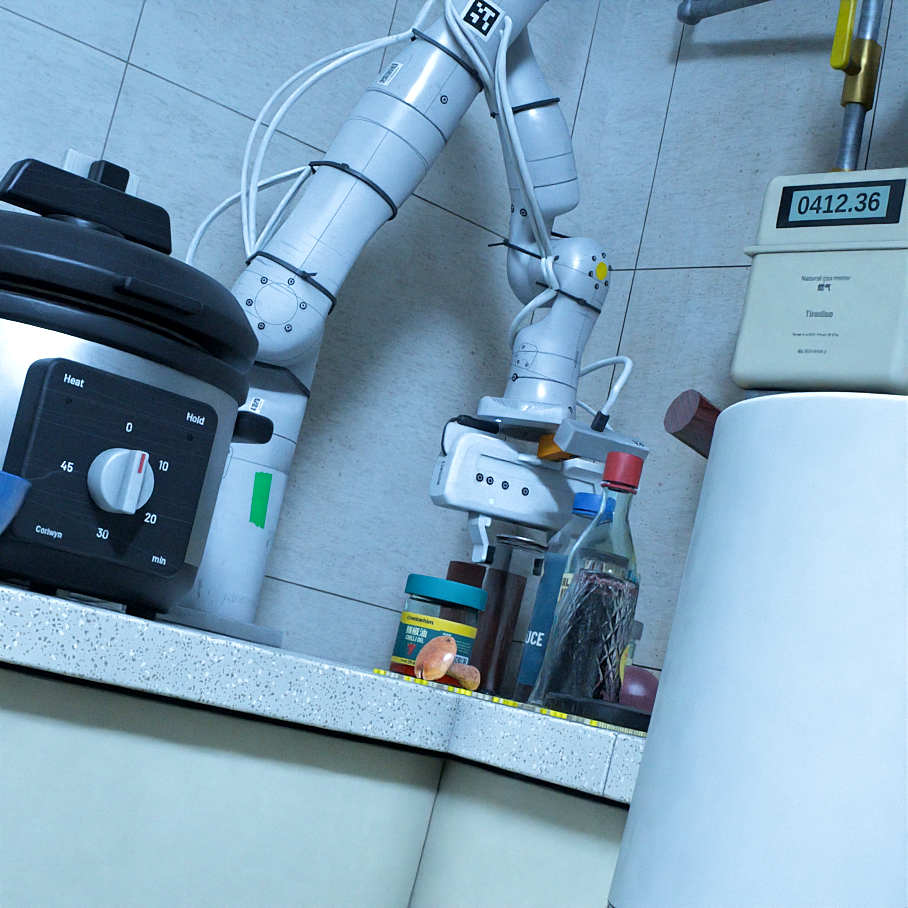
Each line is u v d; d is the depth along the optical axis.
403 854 1.123
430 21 1.806
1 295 1.069
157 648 0.962
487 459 1.603
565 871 1.030
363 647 1.834
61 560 1.085
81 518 1.066
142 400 1.082
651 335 1.848
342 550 1.803
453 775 1.129
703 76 1.865
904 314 1.391
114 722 0.978
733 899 0.523
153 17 1.601
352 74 1.750
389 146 1.502
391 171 1.506
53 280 1.073
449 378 1.870
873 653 0.506
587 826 1.024
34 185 1.182
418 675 1.219
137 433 1.082
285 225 1.508
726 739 0.543
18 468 1.046
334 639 1.809
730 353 1.751
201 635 0.981
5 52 1.512
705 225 1.817
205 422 1.108
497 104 1.577
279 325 1.491
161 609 1.178
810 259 1.484
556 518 1.632
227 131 1.665
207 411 1.108
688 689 0.573
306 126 1.721
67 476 1.058
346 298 1.774
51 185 1.189
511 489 1.611
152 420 1.087
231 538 1.495
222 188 1.668
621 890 0.588
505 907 1.063
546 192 1.600
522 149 1.593
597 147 1.977
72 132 1.562
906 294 1.393
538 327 1.622
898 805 0.492
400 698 1.075
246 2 1.662
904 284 1.395
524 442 1.948
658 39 1.936
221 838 1.032
